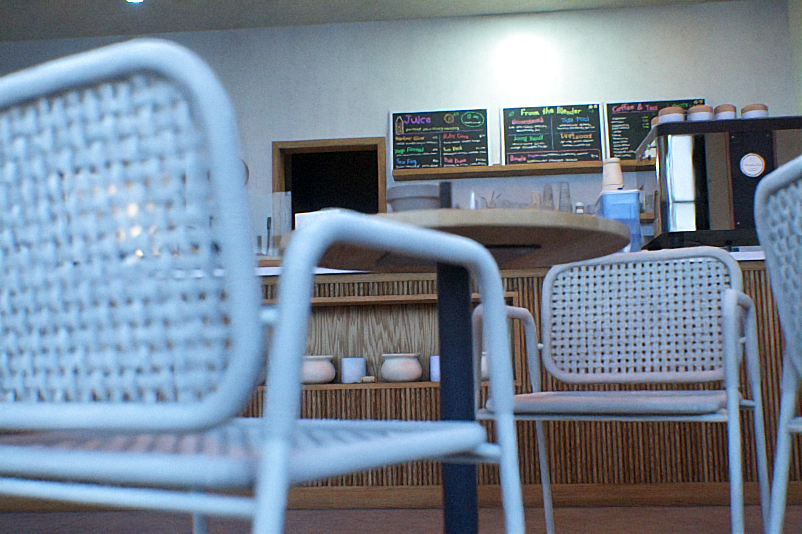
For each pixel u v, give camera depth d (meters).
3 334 0.874
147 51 0.721
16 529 2.969
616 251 1.515
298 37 6.430
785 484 1.384
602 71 6.208
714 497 3.133
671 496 3.146
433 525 2.868
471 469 1.444
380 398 3.278
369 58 6.366
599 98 6.189
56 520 3.134
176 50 0.715
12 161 0.831
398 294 3.319
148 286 0.759
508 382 1.029
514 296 3.269
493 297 1.024
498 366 1.024
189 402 0.751
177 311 0.747
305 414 3.292
